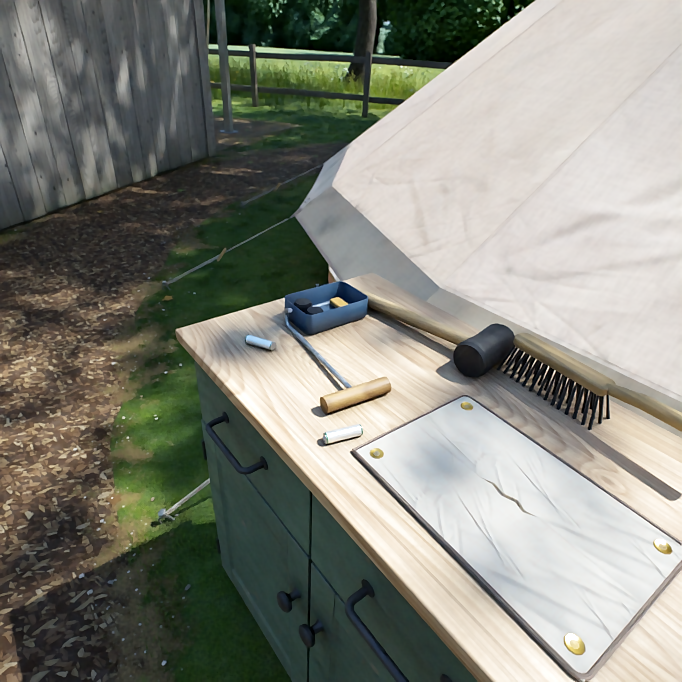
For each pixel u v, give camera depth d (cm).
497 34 270.6
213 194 411.4
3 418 167.3
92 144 370.5
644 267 118.8
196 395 183.3
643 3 171.1
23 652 105.6
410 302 92.3
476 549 47.1
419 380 71.0
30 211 330.1
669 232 120.4
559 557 46.8
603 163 137.6
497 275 135.8
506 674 38.2
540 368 68.4
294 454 57.1
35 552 125.6
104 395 180.4
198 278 270.3
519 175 153.8
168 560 125.7
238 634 111.1
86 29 346.1
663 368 105.5
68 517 135.1
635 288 117.2
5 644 106.8
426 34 3222.2
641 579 45.3
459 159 183.4
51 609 113.6
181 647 107.9
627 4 177.1
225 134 657.8
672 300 112.1
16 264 273.5
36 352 201.7
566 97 165.6
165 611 114.4
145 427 167.2
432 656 47.2
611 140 139.5
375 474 54.6
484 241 143.2
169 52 434.6
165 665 104.7
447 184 176.3
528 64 195.1
